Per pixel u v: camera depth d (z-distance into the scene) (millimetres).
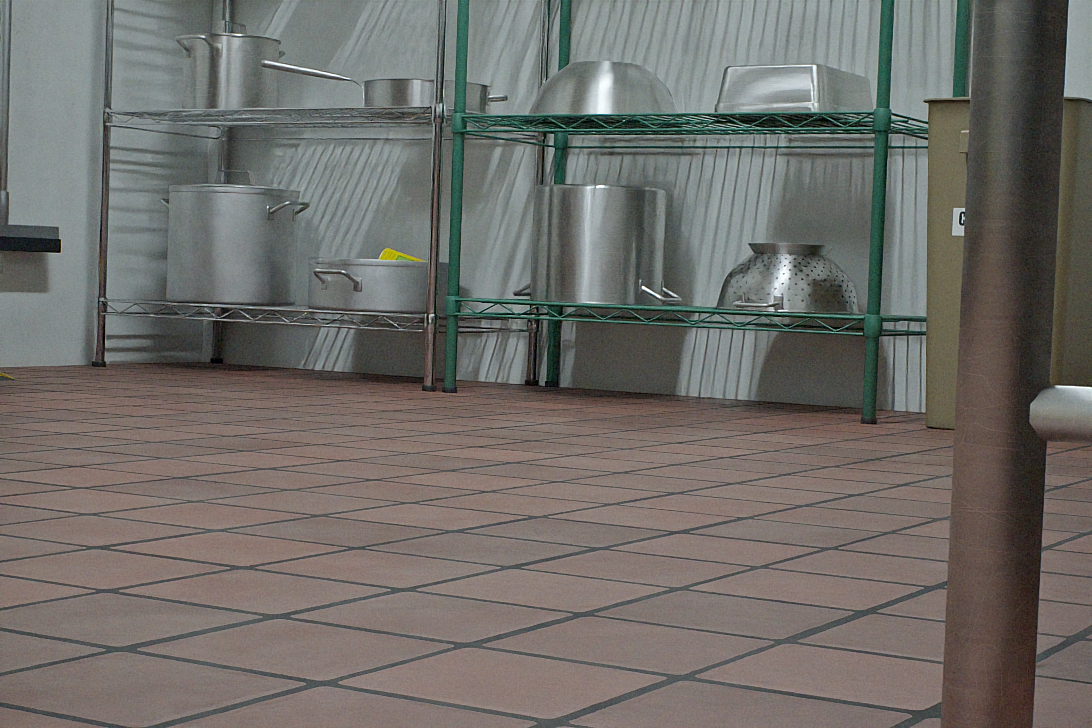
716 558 1792
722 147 4272
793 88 3795
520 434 3107
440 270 4354
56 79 4530
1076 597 1641
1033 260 859
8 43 4323
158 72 4828
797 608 1531
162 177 4862
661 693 1196
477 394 4096
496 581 1609
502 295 4574
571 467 2598
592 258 4043
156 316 4504
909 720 1147
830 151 4158
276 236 4580
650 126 3860
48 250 4460
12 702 1106
